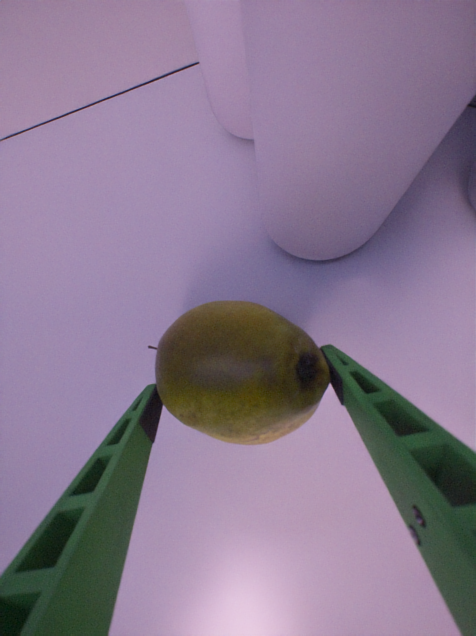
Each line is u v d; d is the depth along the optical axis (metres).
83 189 0.200
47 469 0.152
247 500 0.129
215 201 0.176
